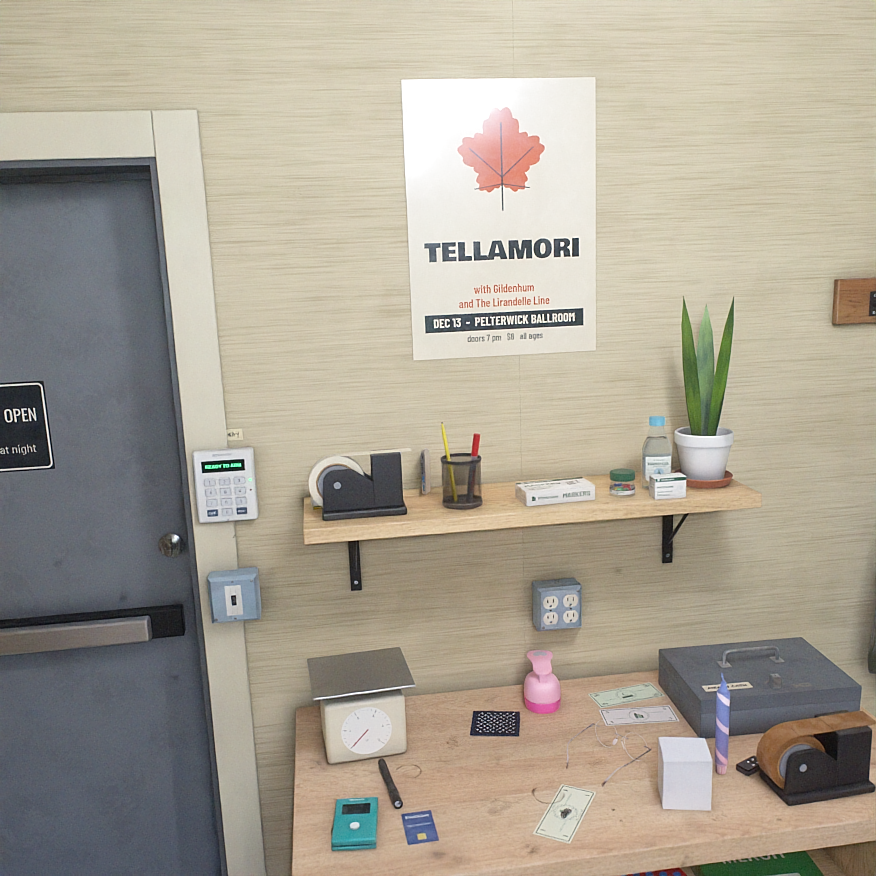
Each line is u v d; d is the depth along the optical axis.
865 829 1.513
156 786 2.160
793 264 1.942
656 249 1.891
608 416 1.951
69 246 1.886
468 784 1.654
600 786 1.632
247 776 1.993
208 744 2.158
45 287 1.895
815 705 1.788
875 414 2.043
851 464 2.060
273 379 1.831
